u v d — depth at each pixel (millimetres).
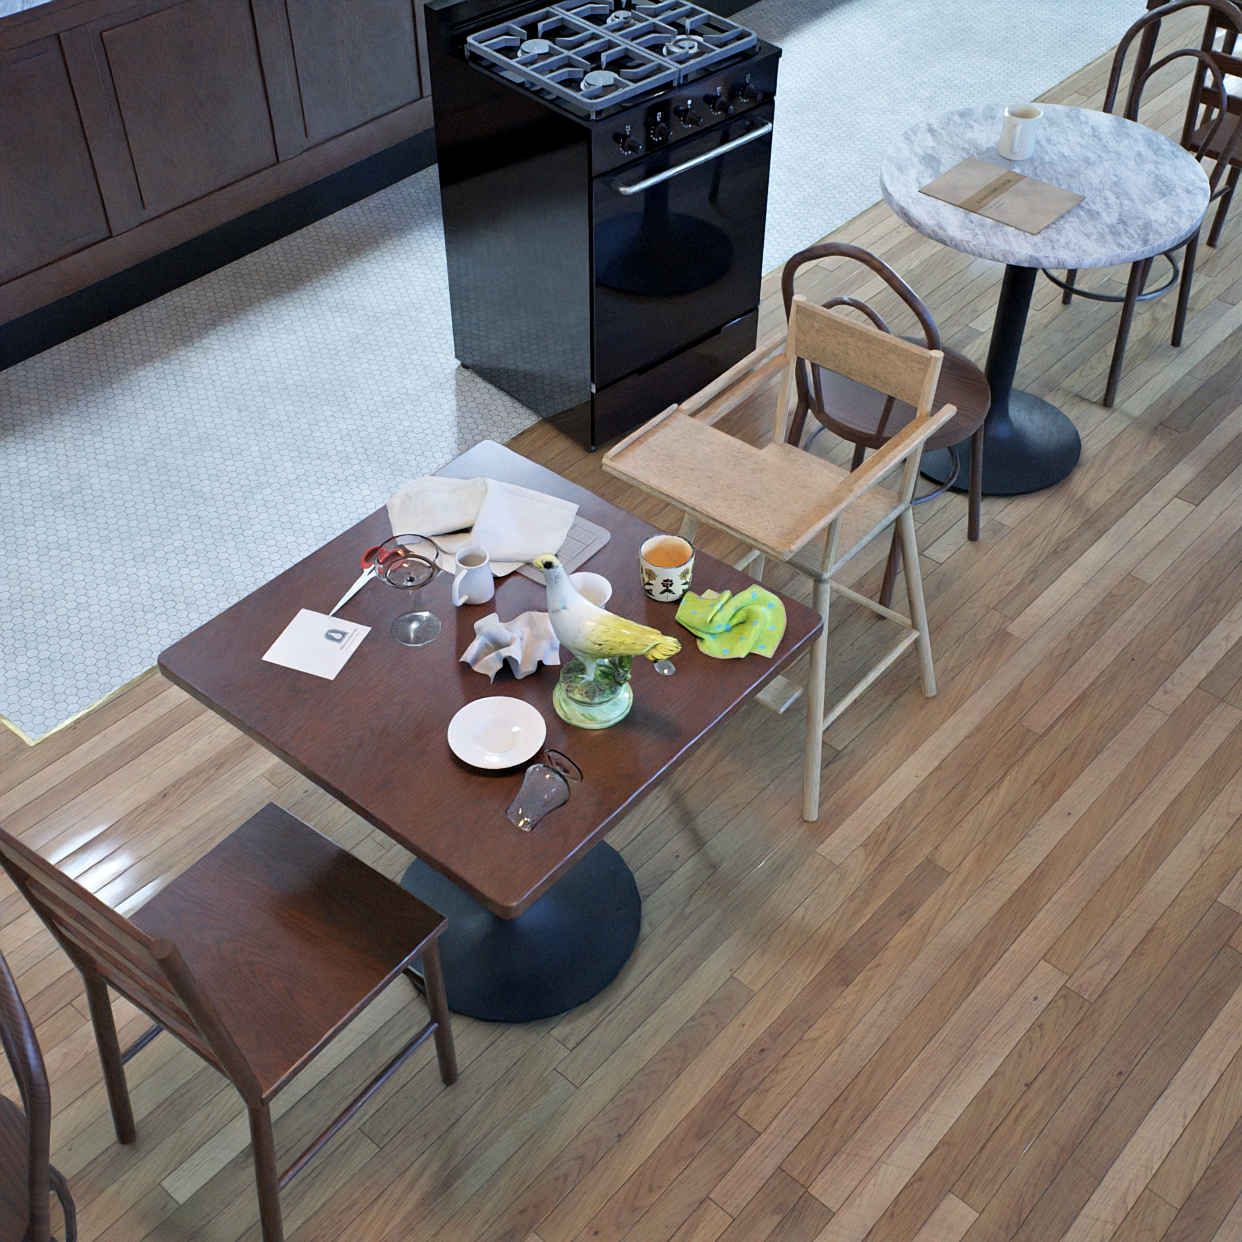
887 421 3320
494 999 2850
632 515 2715
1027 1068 2778
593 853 3090
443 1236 2558
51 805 3214
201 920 2449
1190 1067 2783
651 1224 2572
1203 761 3300
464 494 2745
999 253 3362
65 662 3513
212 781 3259
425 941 2423
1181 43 5837
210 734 3354
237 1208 2595
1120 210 3471
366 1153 2661
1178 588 3690
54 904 2157
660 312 3930
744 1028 2832
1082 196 3509
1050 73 5678
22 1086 1996
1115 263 3359
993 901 3036
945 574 3728
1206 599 3662
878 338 2894
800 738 3344
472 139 3795
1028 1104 2728
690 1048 2802
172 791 3239
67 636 3574
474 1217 2580
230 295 4622
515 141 3667
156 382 4300
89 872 3091
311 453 4072
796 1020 2844
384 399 4247
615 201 3609
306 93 4677
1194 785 3252
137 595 3674
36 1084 1897
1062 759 3302
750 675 2430
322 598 2560
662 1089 2744
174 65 4300
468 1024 2838
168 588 3692
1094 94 5557
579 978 2881
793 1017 2849
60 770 3282
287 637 2491
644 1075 2764
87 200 4287
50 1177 2345
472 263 4057
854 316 4545
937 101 5531
